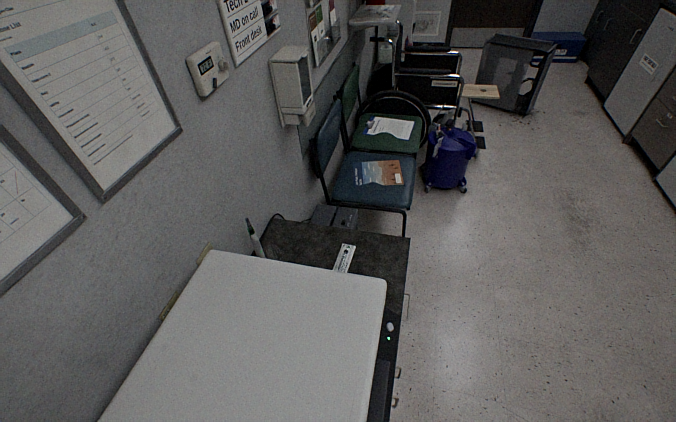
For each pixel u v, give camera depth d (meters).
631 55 2.742
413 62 2.597
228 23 0.831
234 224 1.013
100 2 0.513
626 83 2.739
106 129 0.549
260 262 0.681
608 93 2.979
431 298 1.766
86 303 0.560
